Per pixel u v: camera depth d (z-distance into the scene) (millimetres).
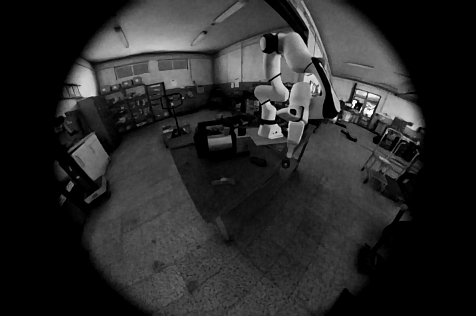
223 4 1116
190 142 752
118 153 2003
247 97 3449
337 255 559
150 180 1390
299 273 528
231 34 2531
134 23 913
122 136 3053
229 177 477
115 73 2194
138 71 2880
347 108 5609
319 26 1347
